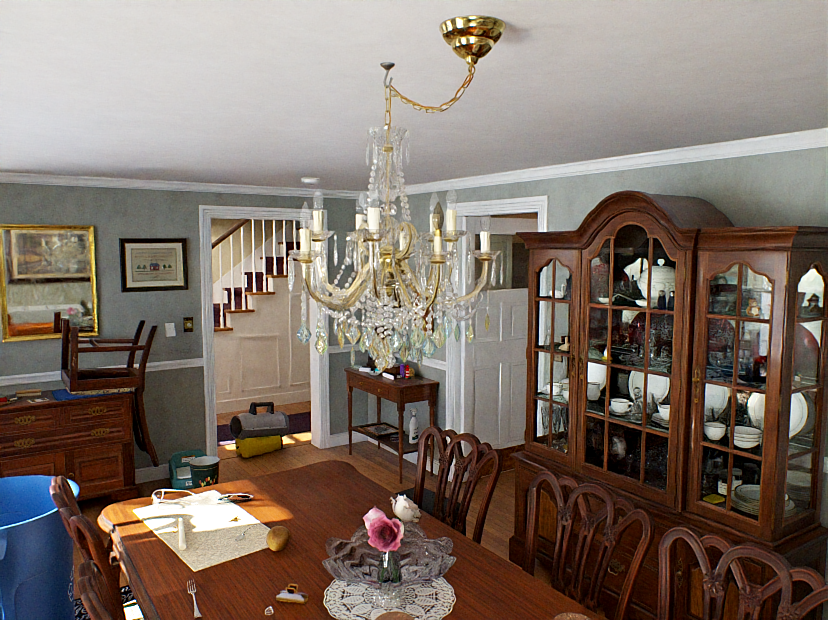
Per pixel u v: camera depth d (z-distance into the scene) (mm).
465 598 1940
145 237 4896
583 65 1737
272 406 5818
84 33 1481
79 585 1590
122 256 4788
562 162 3763
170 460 5034
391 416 5762
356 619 1826
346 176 4551
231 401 7145
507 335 5131
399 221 5483
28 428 4207
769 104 2211
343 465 3109
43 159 3672
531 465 3607
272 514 2542
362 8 1321
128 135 2861
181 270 5045
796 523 2661
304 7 1316
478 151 3329
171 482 4906
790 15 1357
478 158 3597
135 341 4804
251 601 1921
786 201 2862
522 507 3688
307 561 2165
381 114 2392
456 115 2408
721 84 1938
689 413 2838
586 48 1587
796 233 2394
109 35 1495
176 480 4846
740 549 1803
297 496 2725
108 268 4773
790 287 2475
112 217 4759
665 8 1318
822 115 2396
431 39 1520
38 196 4490
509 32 1469
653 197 2865
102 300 4769
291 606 1895
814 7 1311
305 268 1581
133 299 4886
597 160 3627
